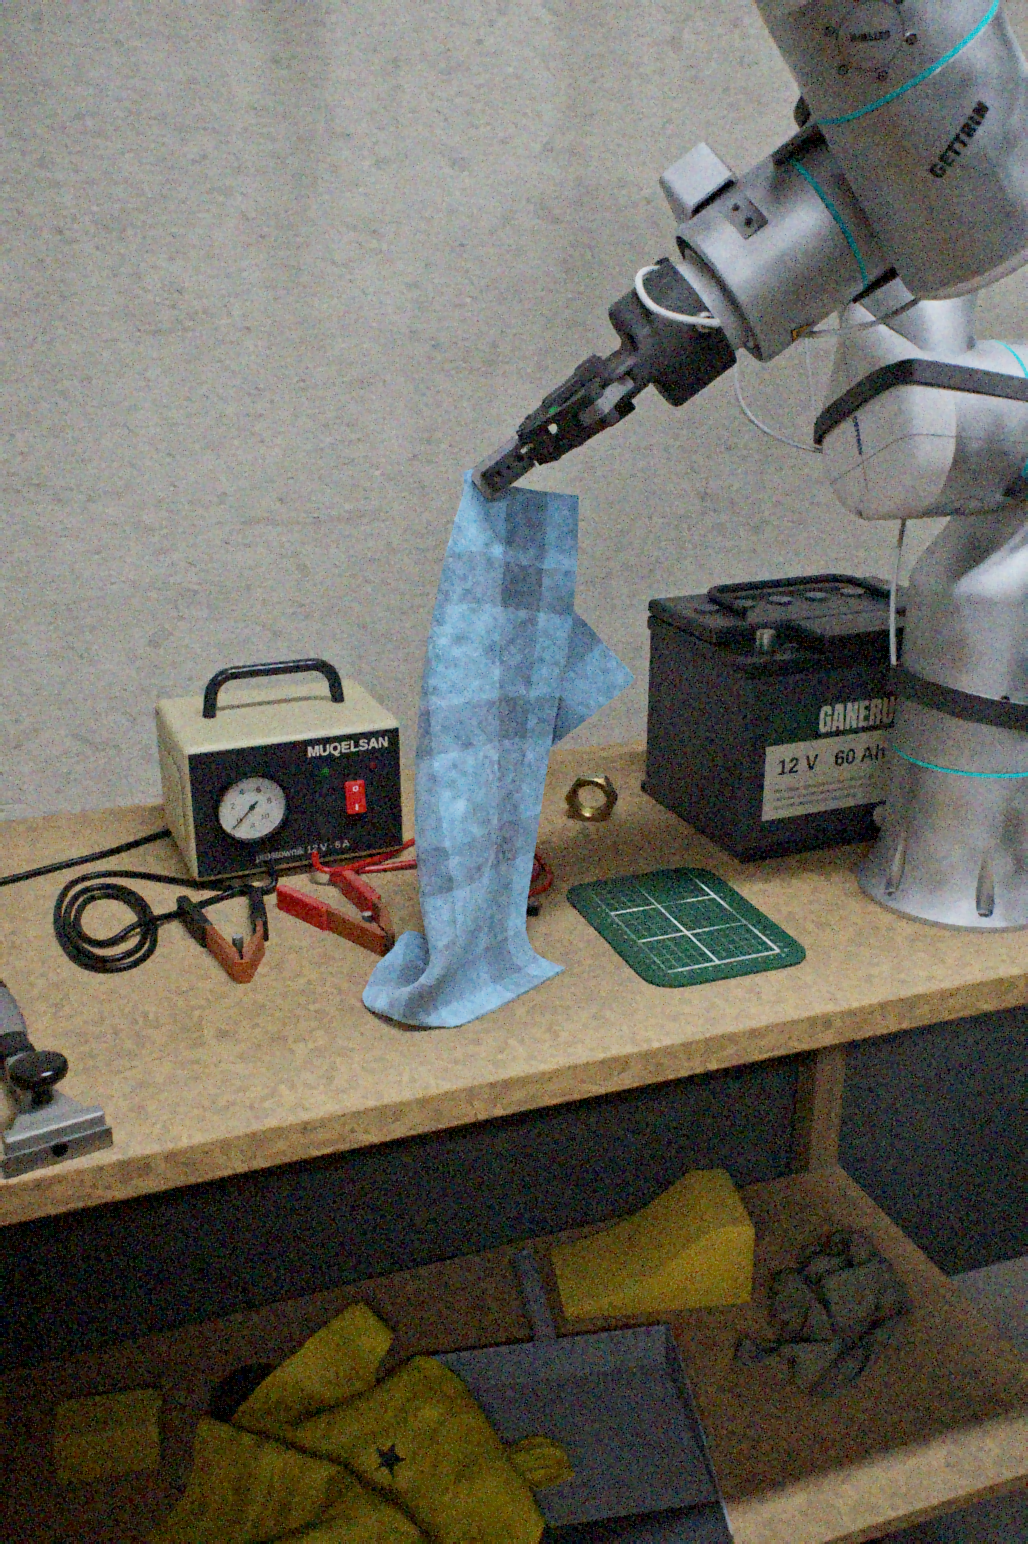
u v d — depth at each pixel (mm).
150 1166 828
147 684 1302
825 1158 1729
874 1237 1607
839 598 1284
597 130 1281
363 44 1191
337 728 1150
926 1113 1840
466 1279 1542
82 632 1266
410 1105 878
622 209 1312
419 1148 1578
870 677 1193
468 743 931
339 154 1212
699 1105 1701
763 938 1066
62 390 1196
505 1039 937
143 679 1299
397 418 1302
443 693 923
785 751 1184
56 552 1236
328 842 1175
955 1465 1314
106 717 1299
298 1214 1550
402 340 1281
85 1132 819
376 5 1185
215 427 1249
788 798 1201
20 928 1091
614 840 1248
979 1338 1462
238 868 1151
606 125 1282
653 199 1319
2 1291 1454
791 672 1159
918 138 721
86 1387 1403
